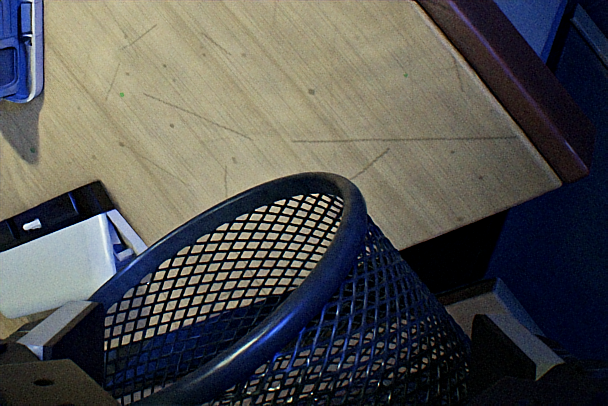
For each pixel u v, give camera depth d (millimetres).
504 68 268
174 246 209
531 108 267
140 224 404
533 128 269
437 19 276
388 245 156
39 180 437
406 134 300
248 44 326
